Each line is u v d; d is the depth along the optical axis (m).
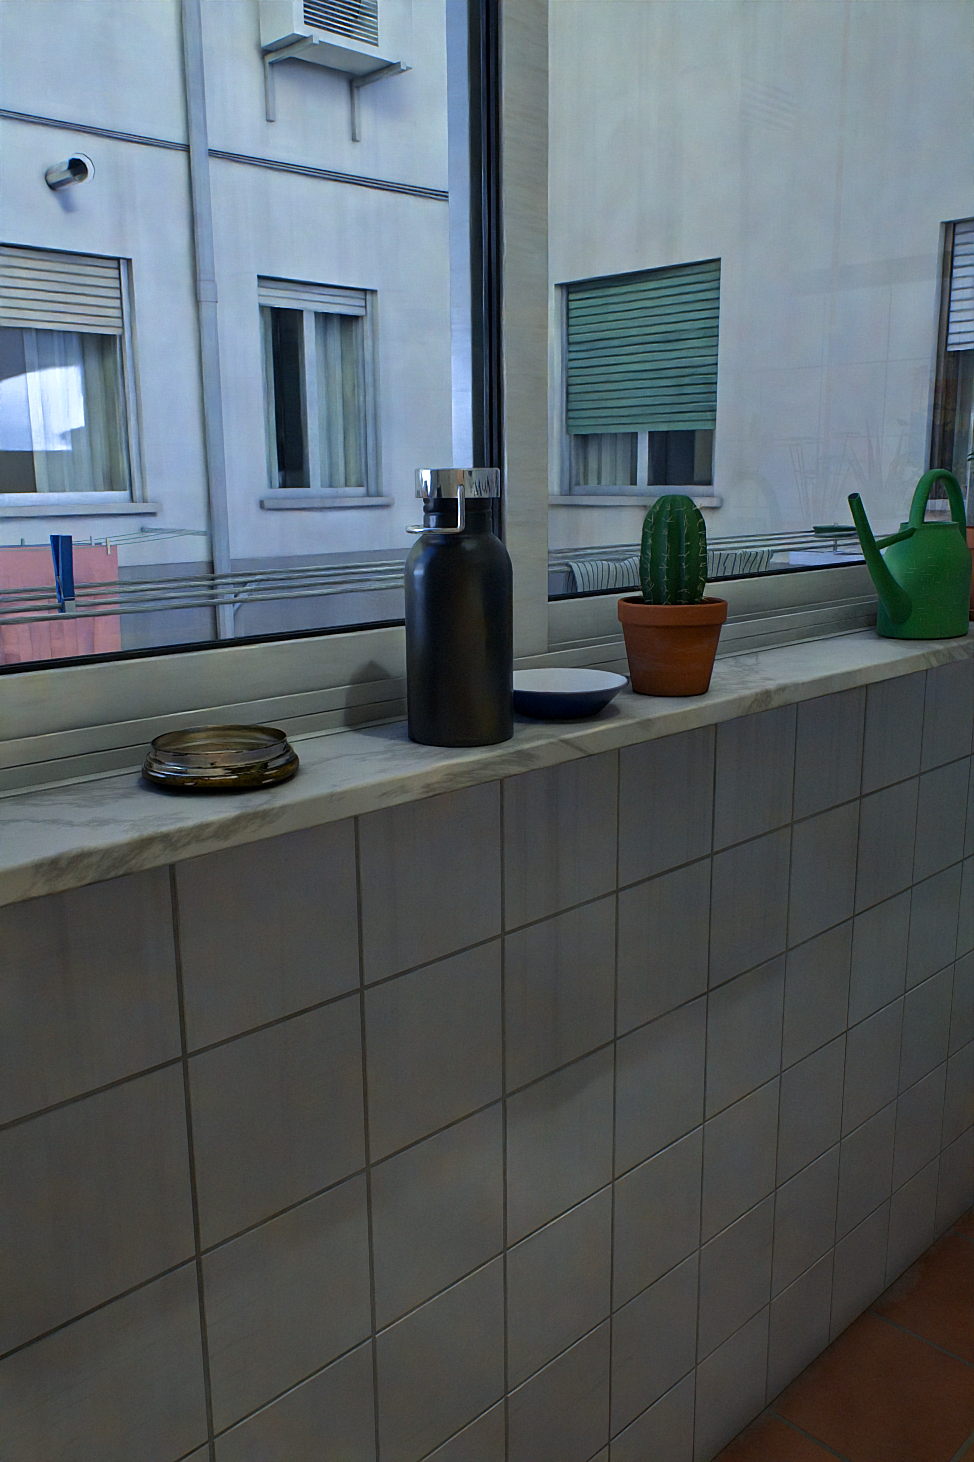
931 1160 1.717
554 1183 1.094
